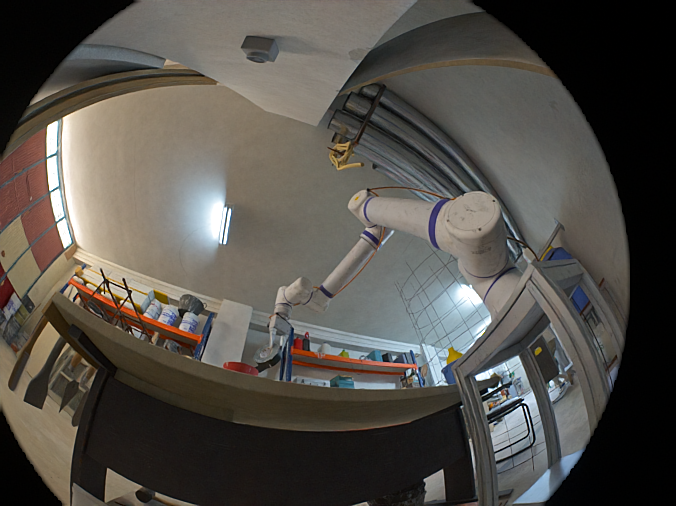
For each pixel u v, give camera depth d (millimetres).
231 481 301
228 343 2804
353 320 3735
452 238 365
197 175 1917
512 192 868
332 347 3956
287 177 2000
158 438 304
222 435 395
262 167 1914
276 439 440
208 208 2229
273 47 181
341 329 3946
